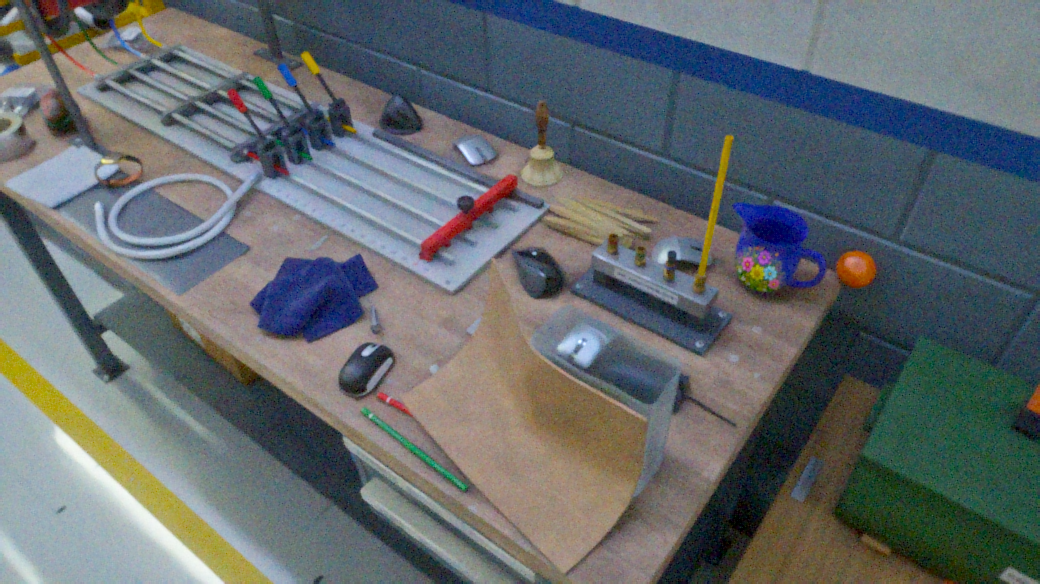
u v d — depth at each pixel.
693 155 1.294
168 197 1.422
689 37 1.167
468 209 1.267
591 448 0.906
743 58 1.132
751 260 1.136
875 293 1.230
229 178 1.462
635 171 1.397
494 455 0.973
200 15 2.038
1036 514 0.925
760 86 1.141
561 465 0.946
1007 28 0.899
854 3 0.989
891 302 1.221
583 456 0.922
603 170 1.446
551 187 1.415
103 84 1.704
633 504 0.931
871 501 1.044
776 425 1.566
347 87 1.712
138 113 1.628
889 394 1.116
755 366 1.087
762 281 1.150
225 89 1.673
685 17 1.152
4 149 1.515
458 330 1.153
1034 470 0.970
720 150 1.254
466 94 1.562
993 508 0.933
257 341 1.147
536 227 1.330
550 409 0.913
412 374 1.092
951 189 1.053
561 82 1.382
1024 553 0.929
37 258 1.965
